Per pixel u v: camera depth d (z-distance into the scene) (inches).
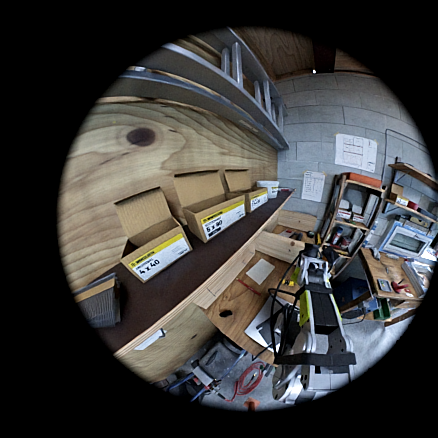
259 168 22.50
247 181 16.50
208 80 2.71
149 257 3.52
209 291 13.17
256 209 13.46
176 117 4.96
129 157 3.22
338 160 19.77
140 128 2.82
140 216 4.57
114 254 3.06
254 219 10.62
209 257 5.76
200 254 5.97
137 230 4.32
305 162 27.36
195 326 12.48
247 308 13.62
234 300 15.21
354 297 14.54
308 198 32.47
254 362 10.55
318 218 32.85
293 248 20.67
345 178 16.04
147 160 4.78
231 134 12.10
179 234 5.27
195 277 4.27
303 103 15.57
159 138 4.81
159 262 4.09
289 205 38.72
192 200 8.66
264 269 22.34
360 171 16.03
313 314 3.35
